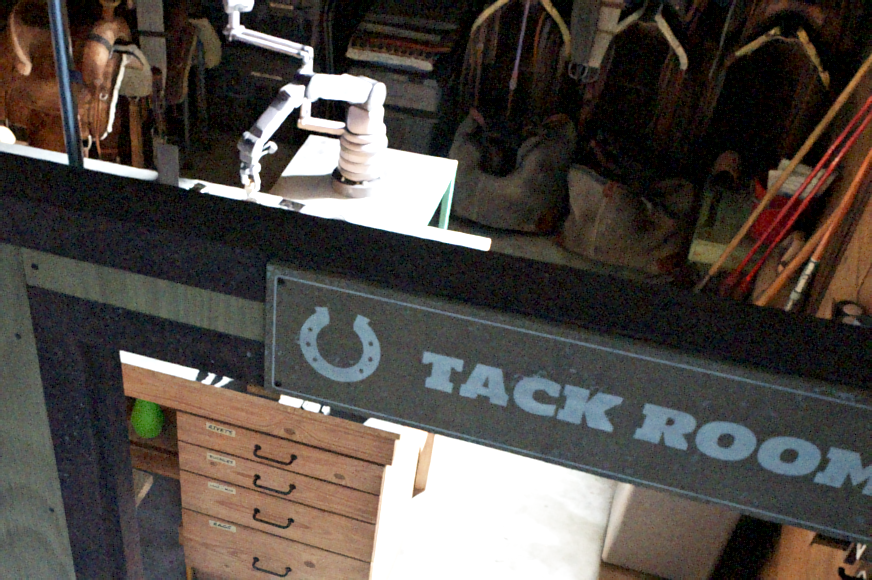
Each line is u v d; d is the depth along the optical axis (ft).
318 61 18.125
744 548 12.522
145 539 12.825
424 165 13.343
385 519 10.768
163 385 10.228
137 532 5.114
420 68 16.779
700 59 17.691
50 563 5.202
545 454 3.515
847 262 12.212
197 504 11.219
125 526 4.947
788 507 3.283
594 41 16.240
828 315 10.319
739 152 16.078
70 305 3.964
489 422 3.517
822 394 2.992
